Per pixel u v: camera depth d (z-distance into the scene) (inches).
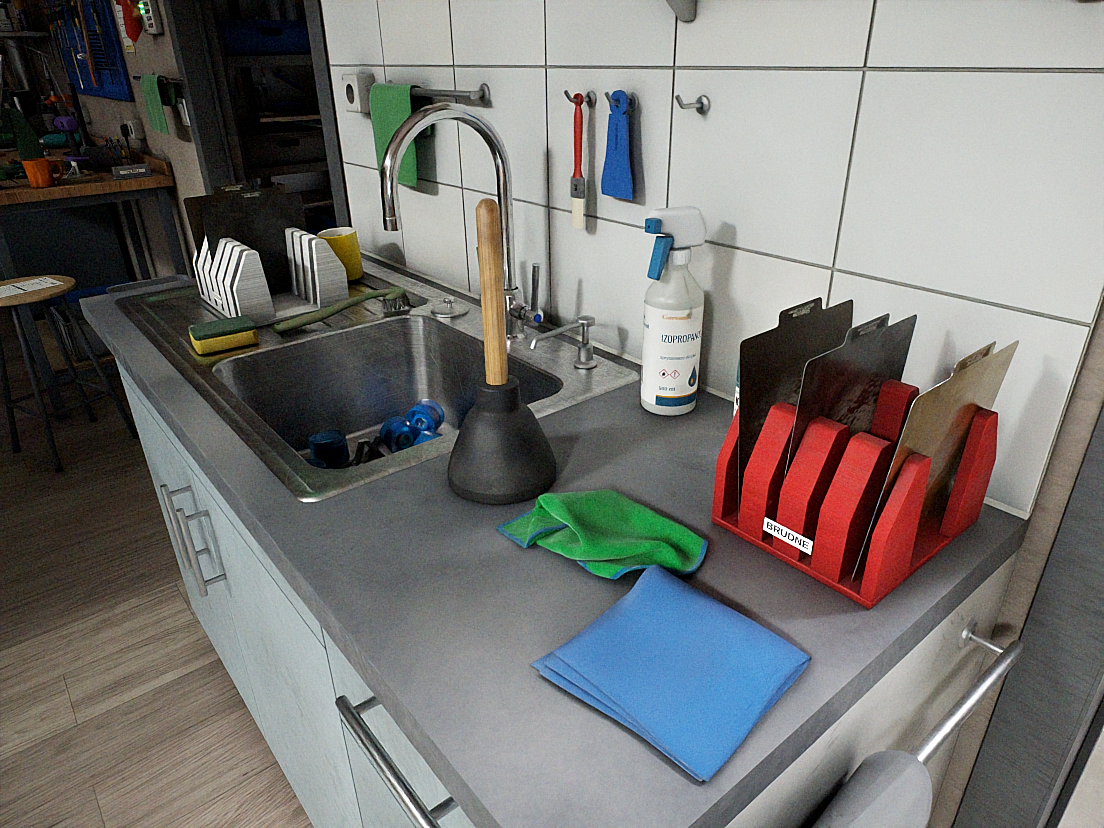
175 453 49.21
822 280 32.39
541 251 47.47
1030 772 31.78
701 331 35.78
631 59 37.01
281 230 54.61
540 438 30.65
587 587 25.34
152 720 64.37
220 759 60.67
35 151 116.50
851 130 29.41
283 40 111.87
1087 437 26.45
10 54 189.70
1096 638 28.01
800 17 29.63
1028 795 32.18
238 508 31.42
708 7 32.74
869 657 22.21
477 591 25.26
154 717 64.66
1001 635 31.24
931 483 25.68
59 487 99.65
